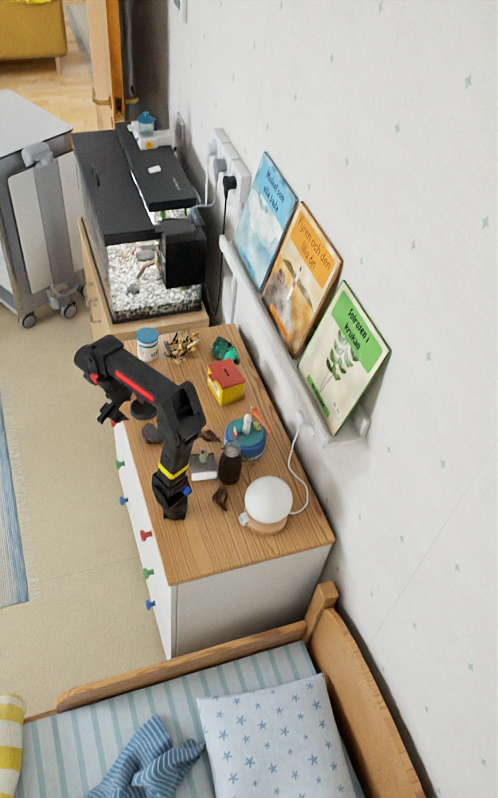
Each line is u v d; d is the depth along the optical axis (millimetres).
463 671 1200
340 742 1693
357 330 1299
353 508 1536
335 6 1171
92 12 2592
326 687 1782
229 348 1963
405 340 1166
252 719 1679
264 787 1586
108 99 2360
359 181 1211
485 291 933
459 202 949
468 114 894
